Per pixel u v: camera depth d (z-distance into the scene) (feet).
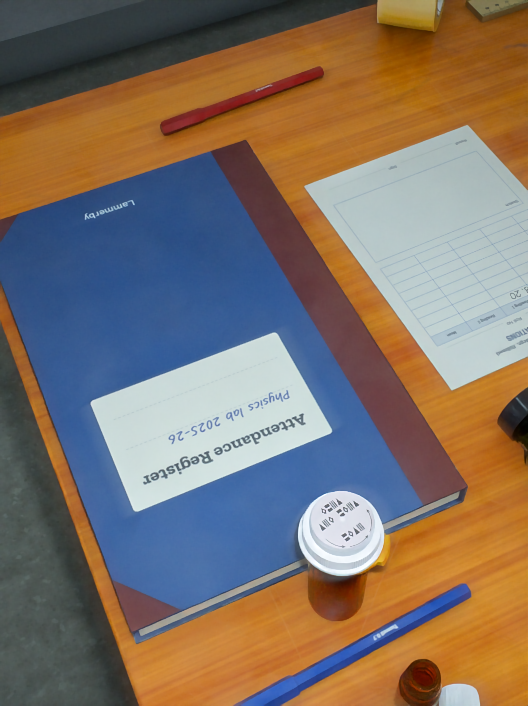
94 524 1.832
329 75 2.671
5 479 4.791
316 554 1.542
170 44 6.740
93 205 2.317
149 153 2.511
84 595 4.431
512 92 2.608
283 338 2.073
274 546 1.796
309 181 2.435
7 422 4.983
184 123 2.537
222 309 2.123
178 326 2.099
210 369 2.031
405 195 2.394
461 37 2.750
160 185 2.350
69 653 4.278
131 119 2.589
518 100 2.589
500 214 2.349
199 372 2.028
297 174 2.451
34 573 4.500
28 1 6.153
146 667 1.738
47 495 4.733
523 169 2.439
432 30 2.679
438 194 2.393
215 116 2.586
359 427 1.939
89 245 2.243
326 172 2.452
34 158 2.512
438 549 1.854
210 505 1.849
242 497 1.856
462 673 1.717
